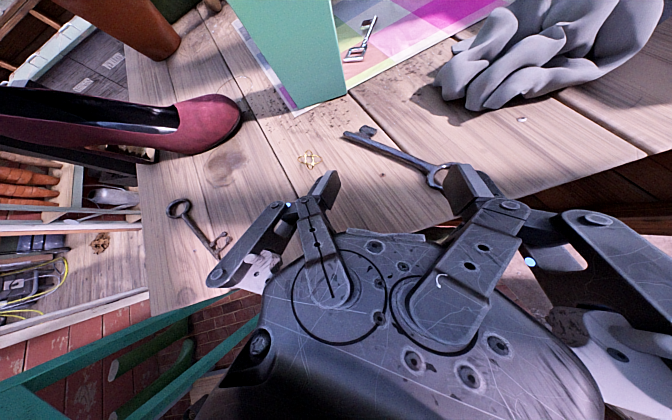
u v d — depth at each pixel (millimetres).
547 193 336
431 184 113
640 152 93
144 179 225
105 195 1306
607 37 88
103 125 174
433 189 115
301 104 165
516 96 119
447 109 130
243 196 169
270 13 94
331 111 162
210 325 1134
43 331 903
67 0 207
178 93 255
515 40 111
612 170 240
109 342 293
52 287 1780
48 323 928
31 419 181
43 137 147
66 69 930
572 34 86
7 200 928
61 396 853
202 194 189
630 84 102
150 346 954
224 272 56
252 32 102
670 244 653
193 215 182
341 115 158
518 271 760
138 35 254
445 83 117
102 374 985
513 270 765
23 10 887
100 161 698
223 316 1123
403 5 166
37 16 918
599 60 99
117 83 1060
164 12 306
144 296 1308
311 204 77
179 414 1051
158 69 294
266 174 167
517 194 105
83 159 652
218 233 166
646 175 214
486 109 122
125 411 788
